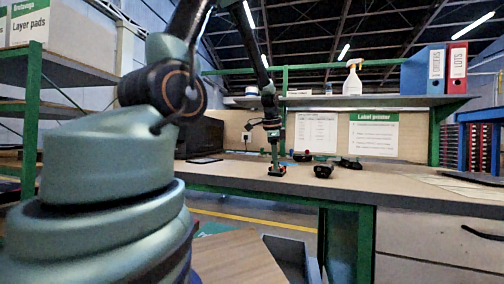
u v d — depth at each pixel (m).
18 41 1.125
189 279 0.165
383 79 13.522
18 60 1.060
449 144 5.791
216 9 0.254
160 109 0.145
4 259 0.096
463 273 0.407
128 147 0.117
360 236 0.447
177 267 0.138
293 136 1.136
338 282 0.715
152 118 0.136
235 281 0.249
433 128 0.926
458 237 0.410
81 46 1.227
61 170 0.103
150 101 0.140
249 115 1.216
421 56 0.819
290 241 0.983
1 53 1.028
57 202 0.102
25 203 0.114
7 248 0.092
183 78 0.161
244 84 16.437
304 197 0.484
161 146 0.140
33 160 0.969
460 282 0.408
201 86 0.186
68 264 0.094
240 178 0.497
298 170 0.652
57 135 0.103
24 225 0.090
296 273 0.901
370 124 1.022
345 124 1.059
